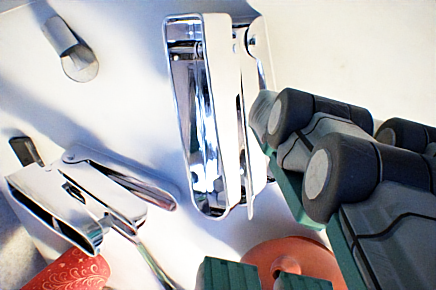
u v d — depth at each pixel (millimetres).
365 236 57
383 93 216
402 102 214
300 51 224
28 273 503
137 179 325
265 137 110
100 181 323
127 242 402
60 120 348
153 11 252
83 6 274
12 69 341
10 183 313
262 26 222
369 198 63
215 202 219
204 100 209
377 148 68
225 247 340
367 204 62
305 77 230
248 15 226
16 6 292
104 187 319
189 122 204
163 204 333
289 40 223
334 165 66
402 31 196
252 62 218
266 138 110
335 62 219
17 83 348
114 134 327
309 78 230
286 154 92
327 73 224
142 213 303
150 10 252
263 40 224
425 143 101
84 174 328
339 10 204
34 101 350
